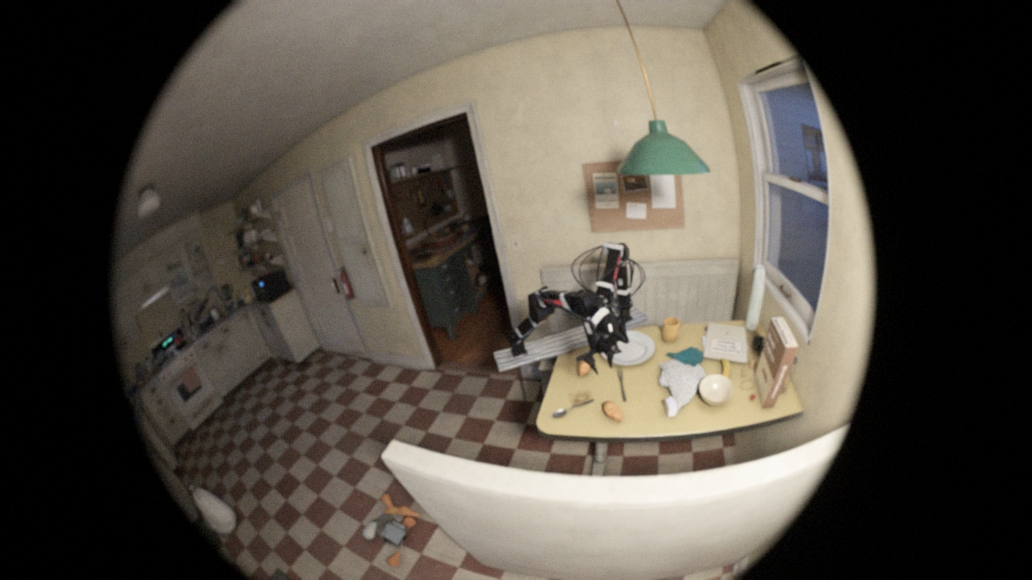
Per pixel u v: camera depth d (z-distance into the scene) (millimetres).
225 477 1410
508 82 1556
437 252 3230
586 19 1097
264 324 3176
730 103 1048
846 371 318
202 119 771
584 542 520
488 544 730
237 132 1255
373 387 2675
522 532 576
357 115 1984
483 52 1503
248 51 552
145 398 1235
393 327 2784
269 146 1951
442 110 1752
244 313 3065
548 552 624
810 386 547
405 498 1491
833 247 443
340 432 2114
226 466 1546
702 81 1106
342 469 1728
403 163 3329
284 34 600
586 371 1231
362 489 1558
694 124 1262
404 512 1336
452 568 1002
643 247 1705
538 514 492
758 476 289
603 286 1222
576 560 619
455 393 2431
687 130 1299
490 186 1878
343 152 2174
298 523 1192
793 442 555
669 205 1522
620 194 1615
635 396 1041
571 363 1340
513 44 1422
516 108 1620
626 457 1481
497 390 2373
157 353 1820
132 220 907
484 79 1591
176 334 2218
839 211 371
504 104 1631
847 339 344
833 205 403
